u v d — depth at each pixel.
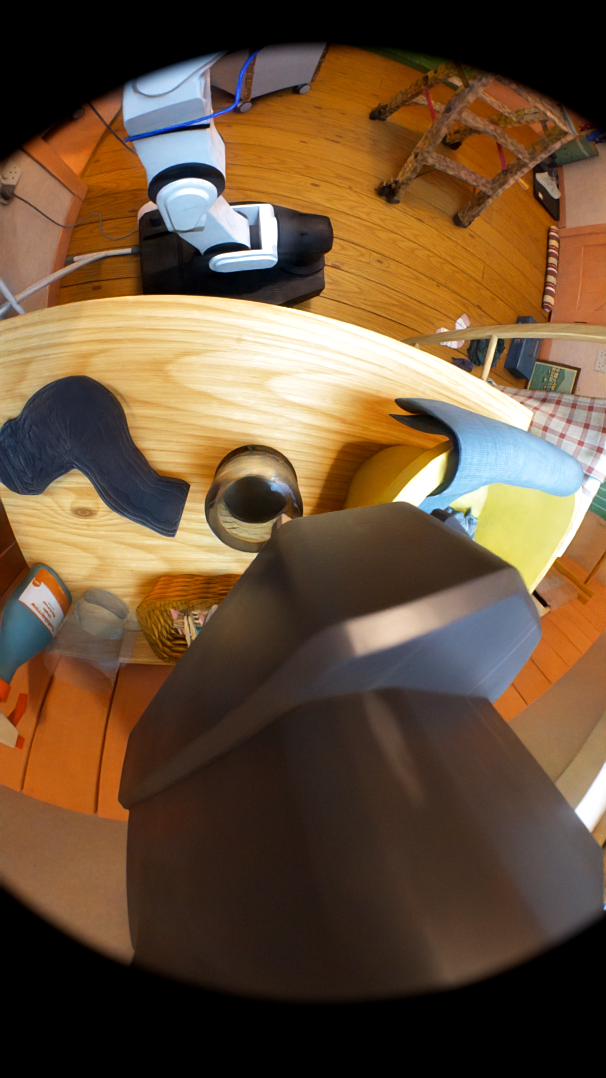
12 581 0.315
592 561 0.938
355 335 0.210
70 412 0.152
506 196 0.490
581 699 0.273
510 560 0.338
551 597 0.512
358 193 0.529
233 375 0.204
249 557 0.316
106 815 0.111
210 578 0.305
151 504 0.223
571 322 0.850
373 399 0.250
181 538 0.275
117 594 0.289
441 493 0.153
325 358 0.216
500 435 0.136
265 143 0.297
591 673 0.340
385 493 0.157
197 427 0.219
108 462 0.189
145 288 0.491
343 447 0.272
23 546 0.206
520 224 0.606
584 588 0.563
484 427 0.137
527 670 0.417
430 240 0.696
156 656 0.281
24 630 0.162
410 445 0.292
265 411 0.230
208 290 0.576
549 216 0.525
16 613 0.159
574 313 0.806
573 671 0.391
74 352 0.140
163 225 0.370
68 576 0.250
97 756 0.169
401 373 0.241
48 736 0.152
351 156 0.391
